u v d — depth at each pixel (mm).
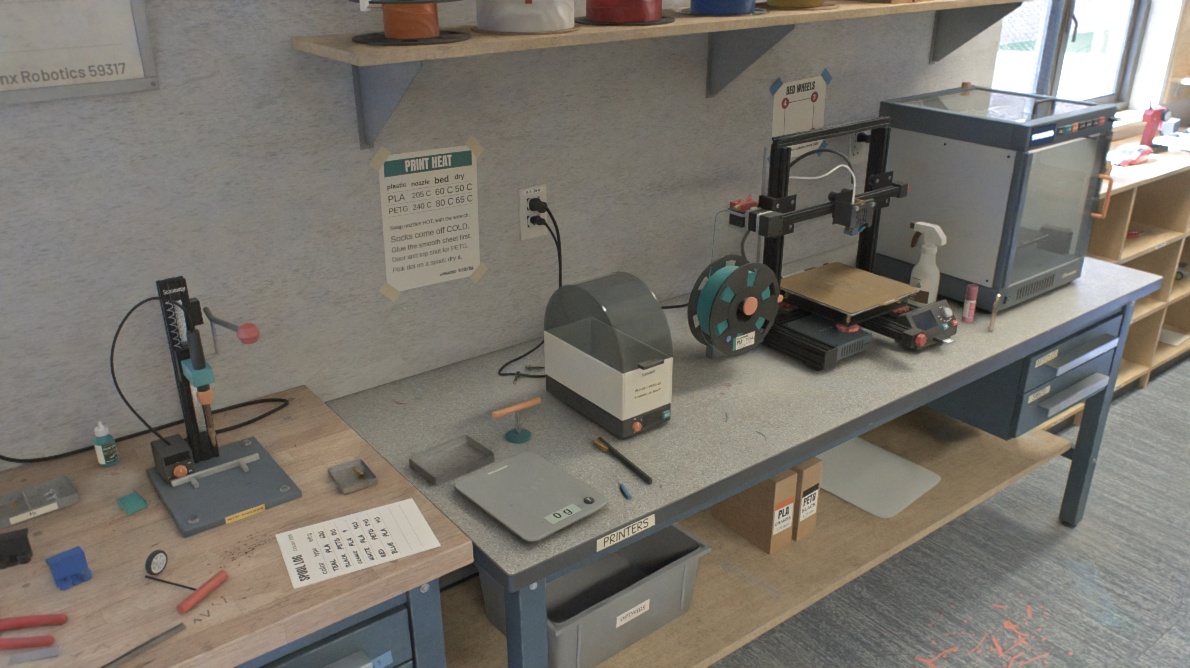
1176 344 3827
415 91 1810
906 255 2435
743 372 2013
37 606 1263
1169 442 3306
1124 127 3560
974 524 2867
